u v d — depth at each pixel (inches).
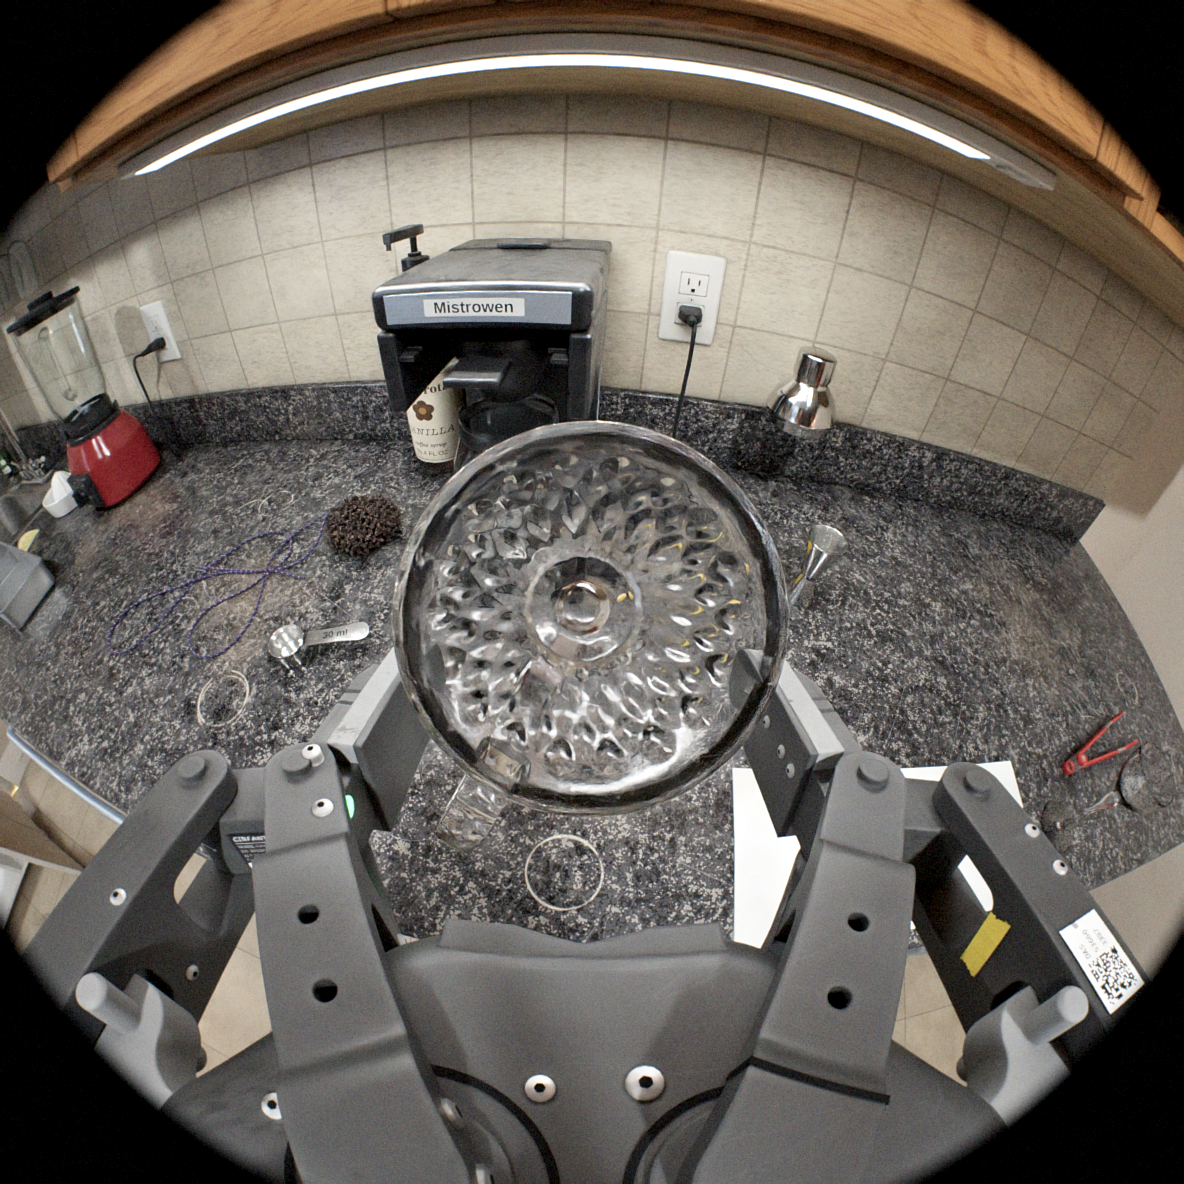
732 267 18.10
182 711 13.85
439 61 6.42
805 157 13.65
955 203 13.17
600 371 19.92
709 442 24.90
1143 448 18.67
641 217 16.89
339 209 16.52
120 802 10.82
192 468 24.89
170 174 13.04
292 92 6.41
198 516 21.54
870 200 14.37
